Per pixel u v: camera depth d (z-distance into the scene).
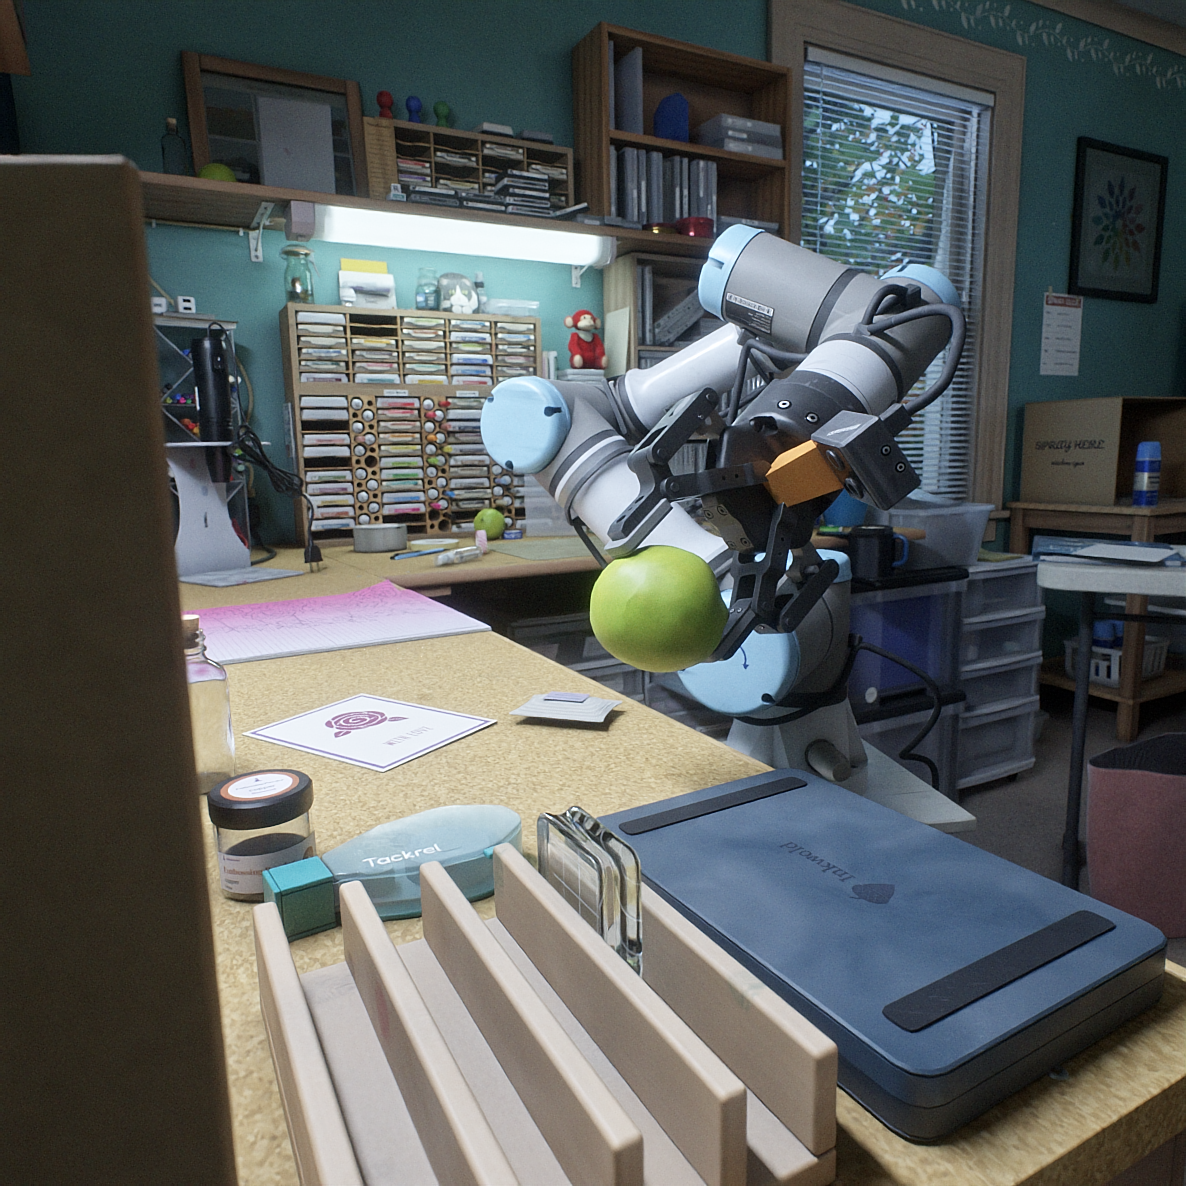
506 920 0.322
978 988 0.262
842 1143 0.234
